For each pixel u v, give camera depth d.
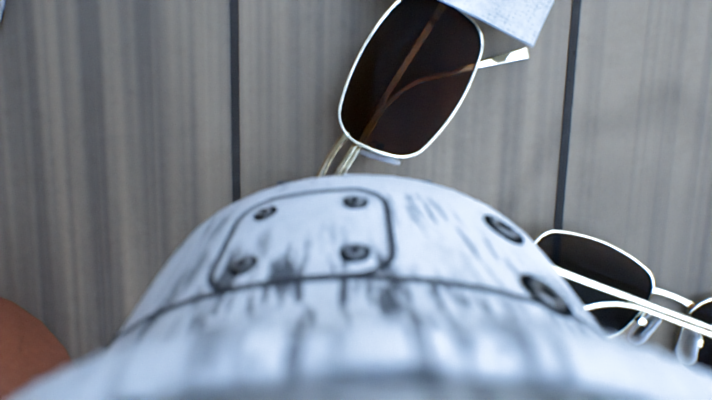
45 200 0.140
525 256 0.054
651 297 0.145
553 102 0.139
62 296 0.144
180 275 0.051
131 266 0.143
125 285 0.144
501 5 0.125
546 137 0.141
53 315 0.145
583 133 0.141
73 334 0.146
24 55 0.134
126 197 0.141
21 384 0.121
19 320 0.138
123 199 0.141
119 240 0.142
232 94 0.137
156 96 0.137
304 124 0.139
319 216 0.053
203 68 0.136
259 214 0.056
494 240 0.054
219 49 0.135
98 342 0.147
